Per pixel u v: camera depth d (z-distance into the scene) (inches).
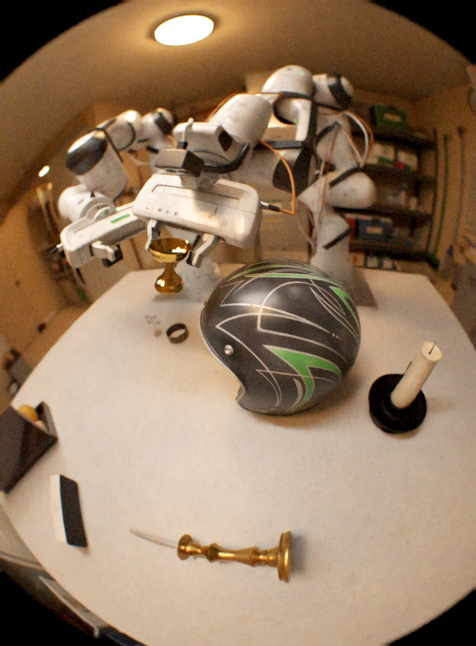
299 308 10.32
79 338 27.23
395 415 12.58
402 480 9.68
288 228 71.86
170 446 14.47
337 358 10.88
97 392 19.00
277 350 10.34
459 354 16.20
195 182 8.97
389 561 5.29
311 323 10.24
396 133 39.68
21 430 9.89
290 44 18.25
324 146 17.46
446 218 46.05
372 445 12.43
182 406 17.33
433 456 10.04
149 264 75.18
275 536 8.84
